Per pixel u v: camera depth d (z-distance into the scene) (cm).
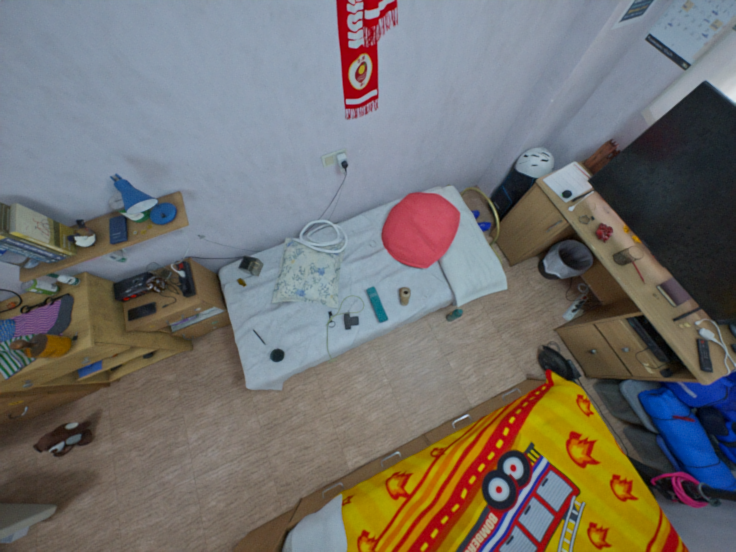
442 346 196.9
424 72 117.3
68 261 104.6
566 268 188.6
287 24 82.6
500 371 191.0
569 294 211.7
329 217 187.0
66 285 132.6
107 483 166.4
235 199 136.5
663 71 129.0
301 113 110.3
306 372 190.1
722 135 99.2
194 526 159.2
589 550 116.2
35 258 99.8
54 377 136.8
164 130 94.5
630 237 146.1
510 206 210.0
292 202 156.8
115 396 183.9
